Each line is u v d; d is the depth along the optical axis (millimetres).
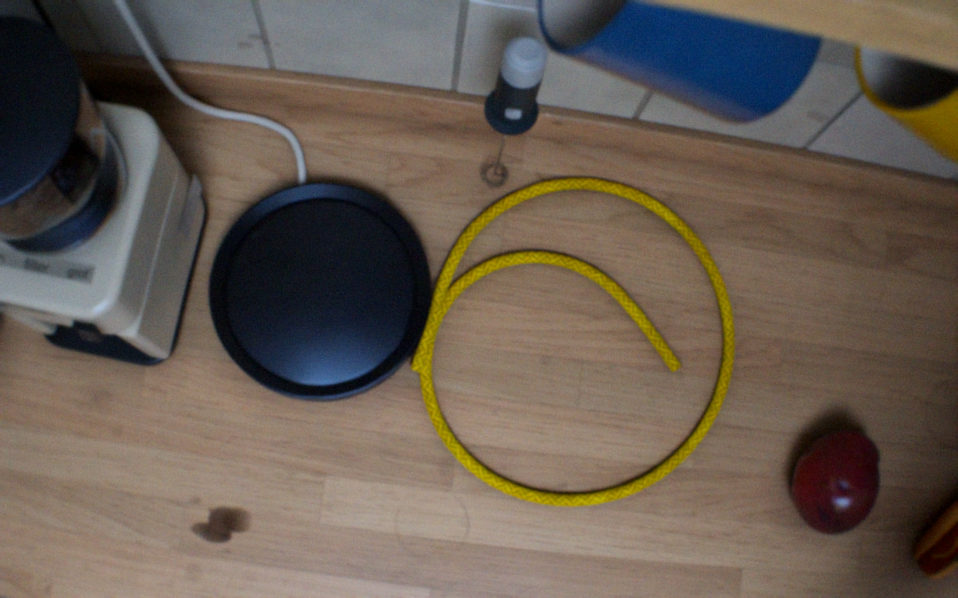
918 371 811
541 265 797
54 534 705
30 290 573
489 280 789
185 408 740
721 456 776
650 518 759
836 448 730
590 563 746
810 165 800
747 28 337
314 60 734
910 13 229
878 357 810
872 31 241
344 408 754
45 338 739
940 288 832
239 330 743
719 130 776
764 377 795
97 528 711
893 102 390
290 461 740
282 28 685
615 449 769
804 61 354
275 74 758
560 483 758
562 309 790
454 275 787
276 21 674
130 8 664
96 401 733
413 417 758
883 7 228
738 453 778
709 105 370
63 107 460
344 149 802
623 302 788
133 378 741
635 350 789
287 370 740
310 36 694
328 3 643
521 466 758
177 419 738
